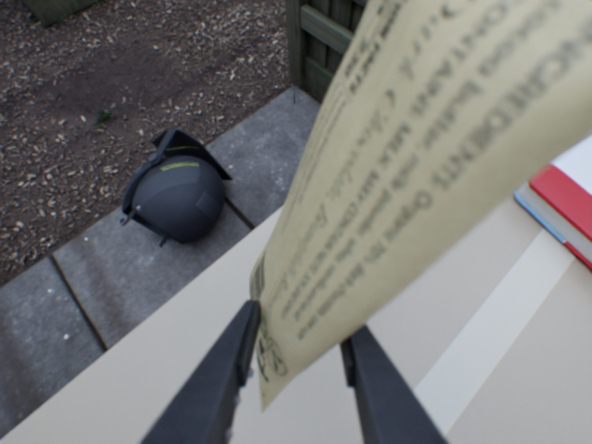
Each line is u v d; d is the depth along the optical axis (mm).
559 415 233
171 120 1352
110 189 1218
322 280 68
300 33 1167
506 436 229
